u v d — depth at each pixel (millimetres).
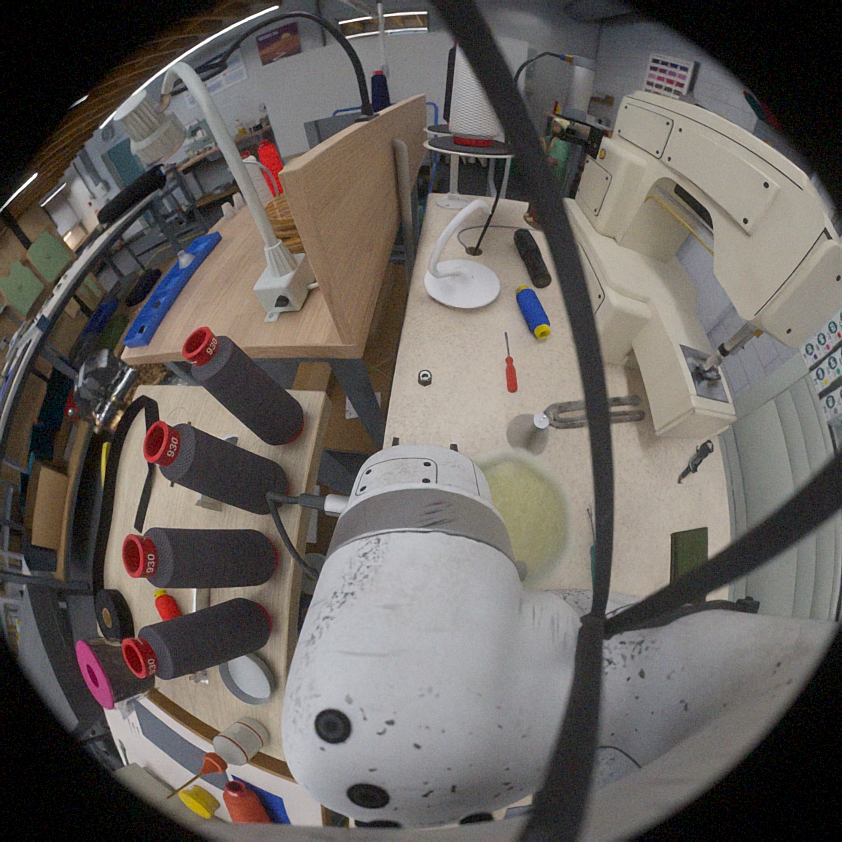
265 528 268
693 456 275
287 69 534
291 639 230
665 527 245
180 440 144
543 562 175
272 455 301
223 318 344
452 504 92
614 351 303
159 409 335
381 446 804
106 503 256
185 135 164
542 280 374
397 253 1578
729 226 91
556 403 307
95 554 215
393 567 69
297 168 122
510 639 52
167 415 330
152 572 107
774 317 78
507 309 373
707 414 174
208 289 382
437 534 79
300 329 321
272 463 260
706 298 867
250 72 1010
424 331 360
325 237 185
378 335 1034
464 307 348
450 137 250
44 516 554
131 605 211
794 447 349
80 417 782
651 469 274
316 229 170
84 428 938
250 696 180
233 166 160
